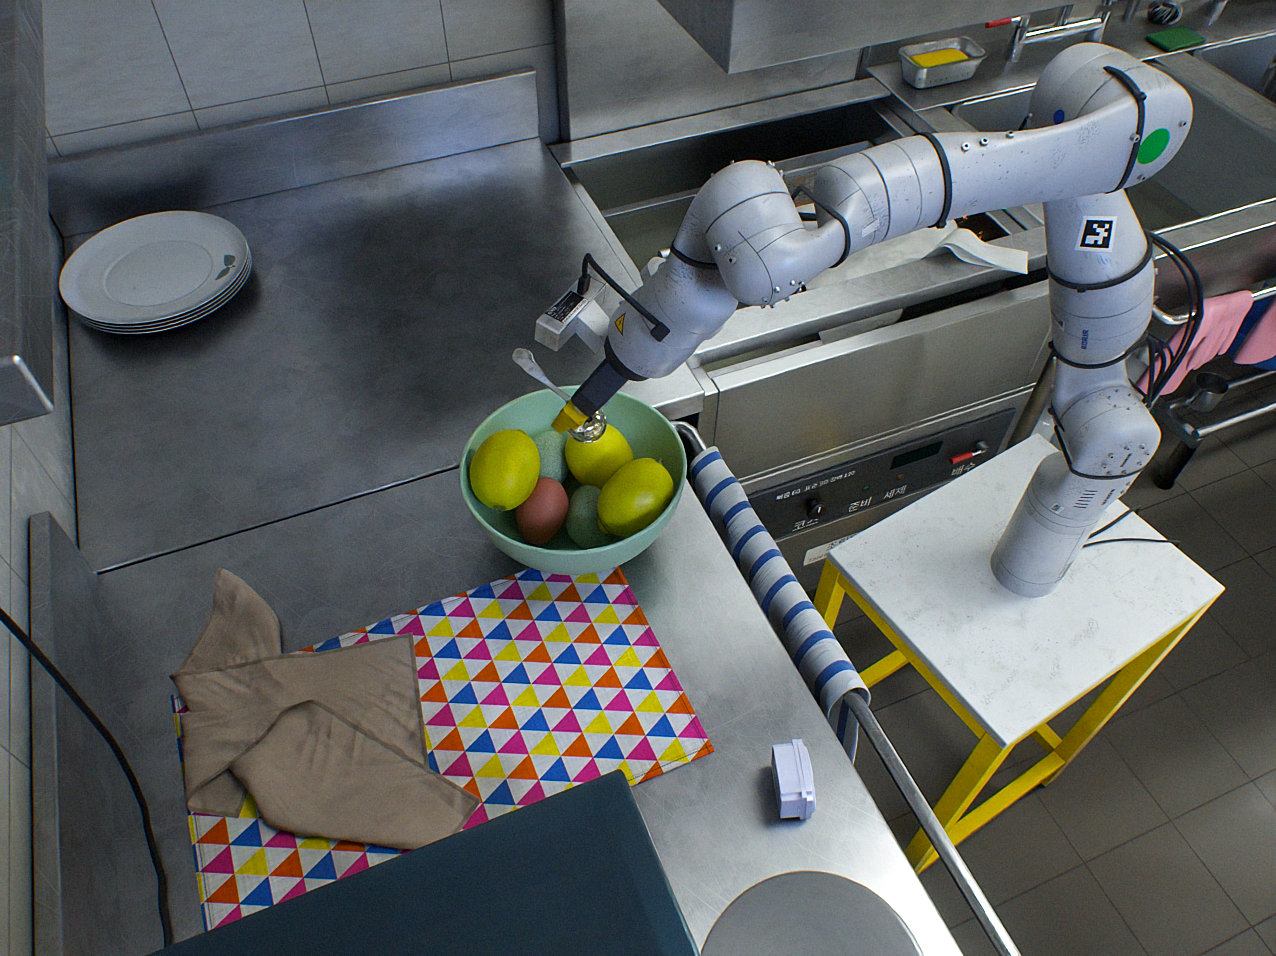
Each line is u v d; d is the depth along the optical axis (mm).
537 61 1590
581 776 926
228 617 1035
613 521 1015
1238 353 1757
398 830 881
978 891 875
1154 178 1943
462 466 1039
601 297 883
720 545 1109
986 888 1678
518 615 1042
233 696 970
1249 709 1902
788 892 709
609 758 938
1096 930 1635
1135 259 862
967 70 1786
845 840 892
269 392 1262
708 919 846
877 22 987
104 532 1113
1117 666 1205
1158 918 1648
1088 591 1273
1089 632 1232
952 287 1437
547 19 1545
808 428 1466
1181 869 1701
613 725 961
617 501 1007
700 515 1137
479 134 1621
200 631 1029
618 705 975
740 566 1163
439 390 1267
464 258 1448
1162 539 1329
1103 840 1733
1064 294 896
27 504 993
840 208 689
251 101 1457
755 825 900
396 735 950
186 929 837
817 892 703
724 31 941
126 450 1194
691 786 924
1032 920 1644
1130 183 753
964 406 1602
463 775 926
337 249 1459
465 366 1297
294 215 1515
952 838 1602
